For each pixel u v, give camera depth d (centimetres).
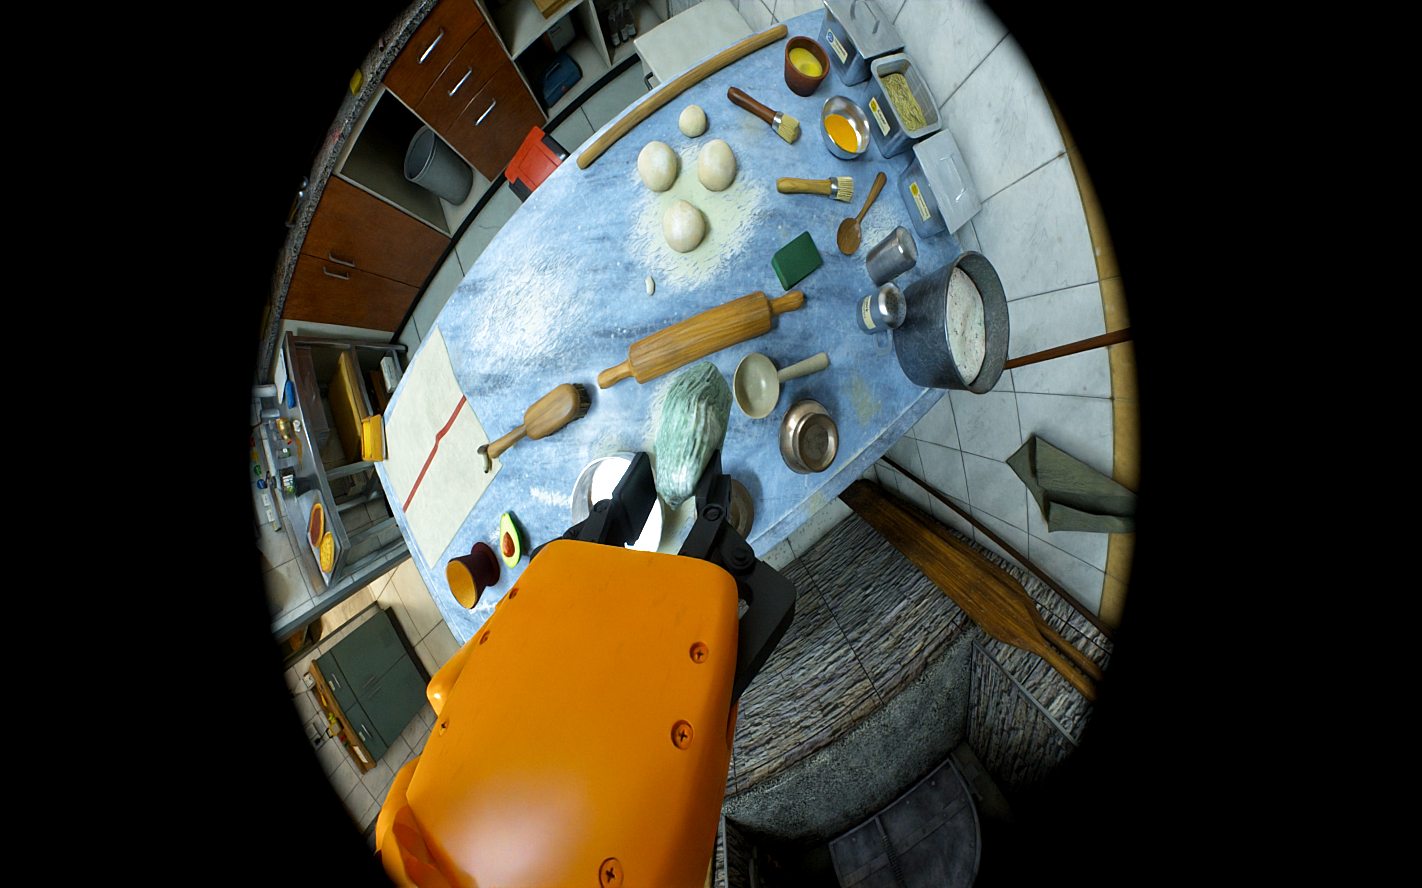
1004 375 50.6
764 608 9.0
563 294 53.5
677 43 65.1
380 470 59.9
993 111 26.4
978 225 42.2
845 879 60.0
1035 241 30.5
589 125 126.8
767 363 52.1
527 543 61.6
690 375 21.8
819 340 54.0
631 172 49.6
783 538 59.7
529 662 6.7
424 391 55.9
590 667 6.5
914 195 44.5
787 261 49.0
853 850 66.5
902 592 94.0
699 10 62.5
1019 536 58.3
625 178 49.9
